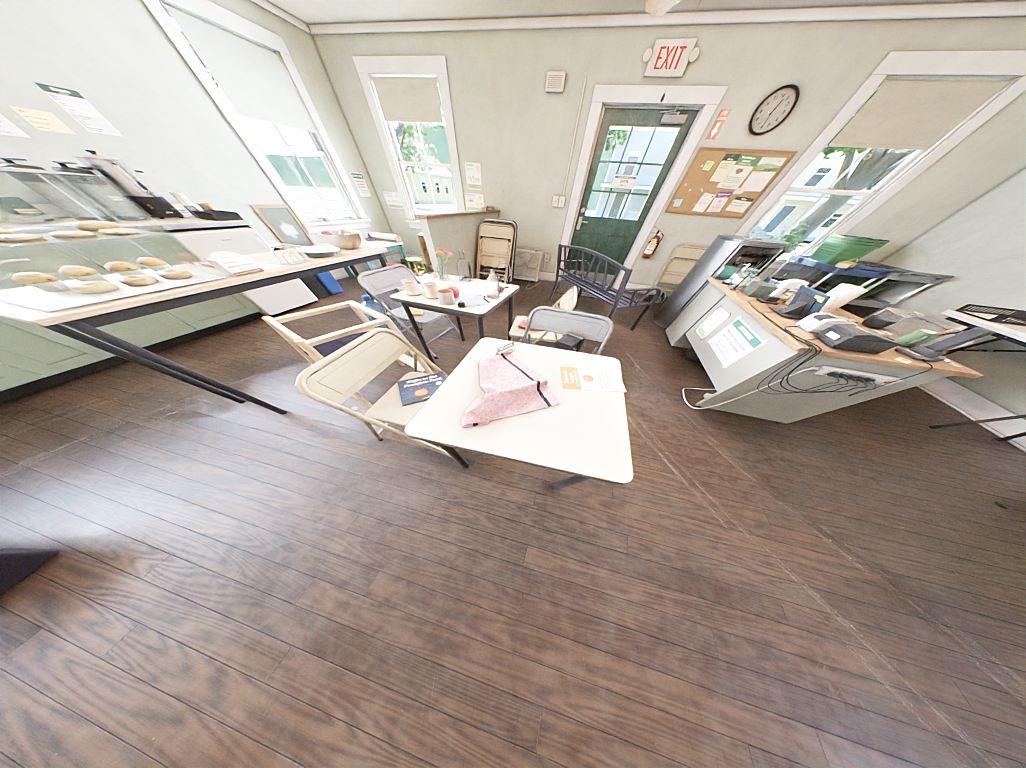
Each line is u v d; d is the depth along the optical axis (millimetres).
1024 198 1744
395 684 611
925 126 1741
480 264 2841
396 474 1054
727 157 2104
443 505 964
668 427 1387
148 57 1471
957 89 1594
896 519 1041
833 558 905
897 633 750
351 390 715
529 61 1933
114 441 1091
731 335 1446
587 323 1068
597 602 762
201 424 1194
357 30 2002
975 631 766
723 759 558
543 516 956
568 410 607
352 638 668
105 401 1269
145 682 589
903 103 1685
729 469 1187
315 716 567
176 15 1508
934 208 2071
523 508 975
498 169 2609
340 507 933
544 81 2003
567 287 3423
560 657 665
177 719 553
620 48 1779
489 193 2834
